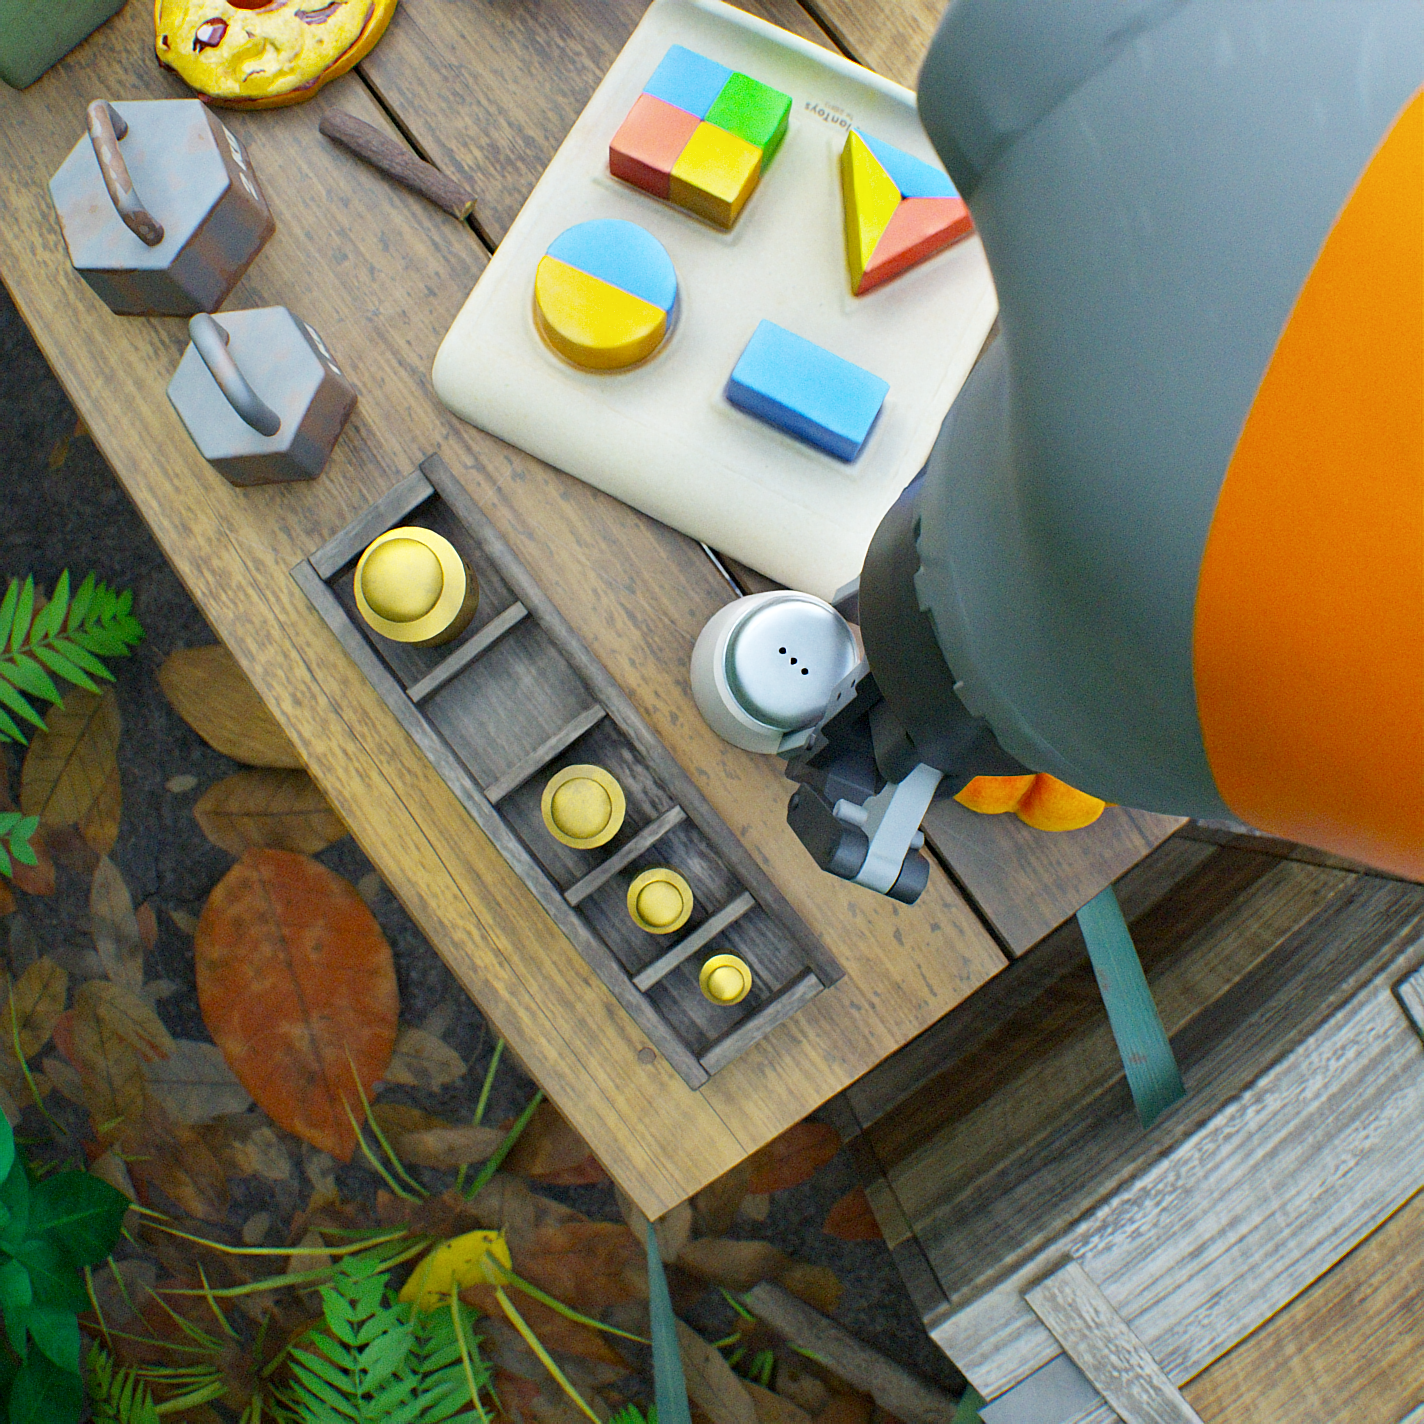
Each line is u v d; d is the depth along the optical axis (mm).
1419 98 130
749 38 553
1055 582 204
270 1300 1273
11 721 1209
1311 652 153
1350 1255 741
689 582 553
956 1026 1218
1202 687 177
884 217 528
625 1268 1287
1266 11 143
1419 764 151
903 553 316
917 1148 1012
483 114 563
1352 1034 749
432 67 564
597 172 548
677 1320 1262
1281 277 141
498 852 544
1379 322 134
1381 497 137
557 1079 538
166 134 501
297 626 547
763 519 535
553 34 566
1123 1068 895
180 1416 1258
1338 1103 746
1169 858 1232
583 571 552
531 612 524
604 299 517
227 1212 1280
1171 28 151
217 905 1269
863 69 548
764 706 441
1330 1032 748
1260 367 145
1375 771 158
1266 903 975
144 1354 1261
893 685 331
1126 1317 734
